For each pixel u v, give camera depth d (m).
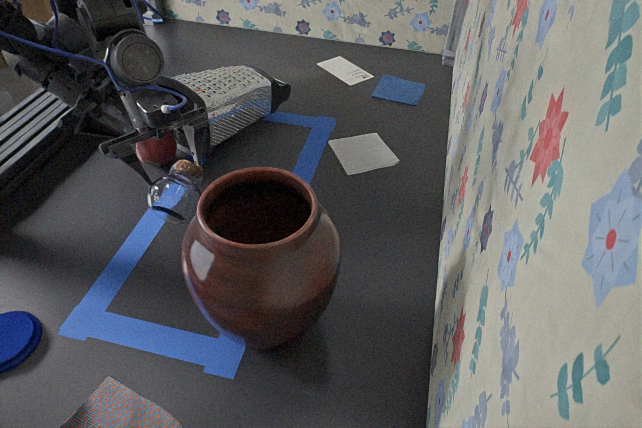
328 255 0.492
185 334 0.607
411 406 0.549
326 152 0.899
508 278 0.308
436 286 0.678
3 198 0.774
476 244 0.439
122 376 0.564
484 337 0.342
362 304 0.650
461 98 0.827
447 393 0.443
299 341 0.606
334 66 1.150
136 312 0.629
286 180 0.527
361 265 0.700
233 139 0.919
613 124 0.194
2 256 0.691
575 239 0.211
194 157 0.767
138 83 0.628
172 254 0.704
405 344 0.608
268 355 0.590
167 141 0.815
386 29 1.206
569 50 0.271
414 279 0.685
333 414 0.540
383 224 0.764
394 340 0.611
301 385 0.563
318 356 0.592
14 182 0.791
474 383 0.346
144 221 0.751
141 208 0.772
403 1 1.150
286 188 0.539
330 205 0.792
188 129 0.749
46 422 0.523
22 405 0.536
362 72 1.133
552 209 0.249
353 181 0.839
